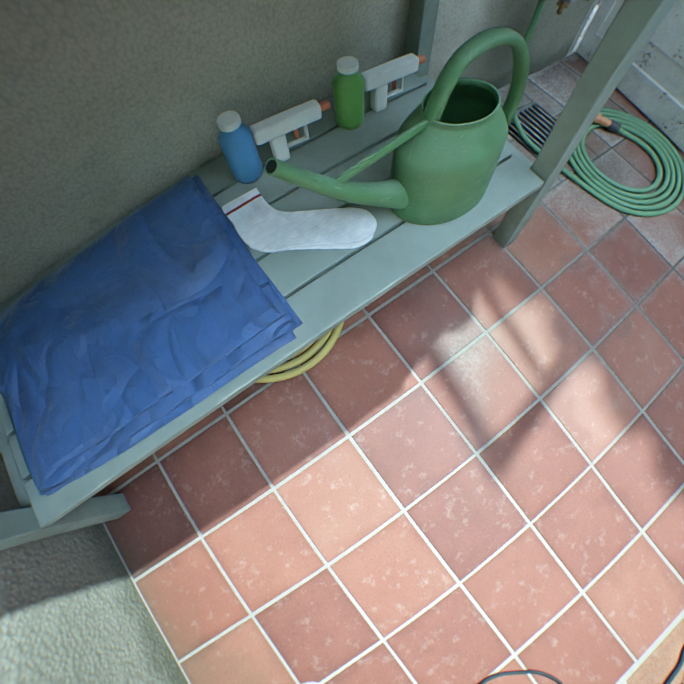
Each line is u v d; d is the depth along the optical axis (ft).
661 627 2.164
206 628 2.262
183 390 1.883
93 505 2.169
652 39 3.165
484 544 2.403
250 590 2.346
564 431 2.624
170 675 2.074
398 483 2.556
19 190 1.708
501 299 2.953
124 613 2.101
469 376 2.773
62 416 1.831
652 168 3.369
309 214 2.185
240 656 2.203
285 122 2.047
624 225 3.154
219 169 2.339
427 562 2.382
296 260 2.110
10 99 1.396
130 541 2.449
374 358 2.835
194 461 2.630
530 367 2.778
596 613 2.211
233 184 2.319
